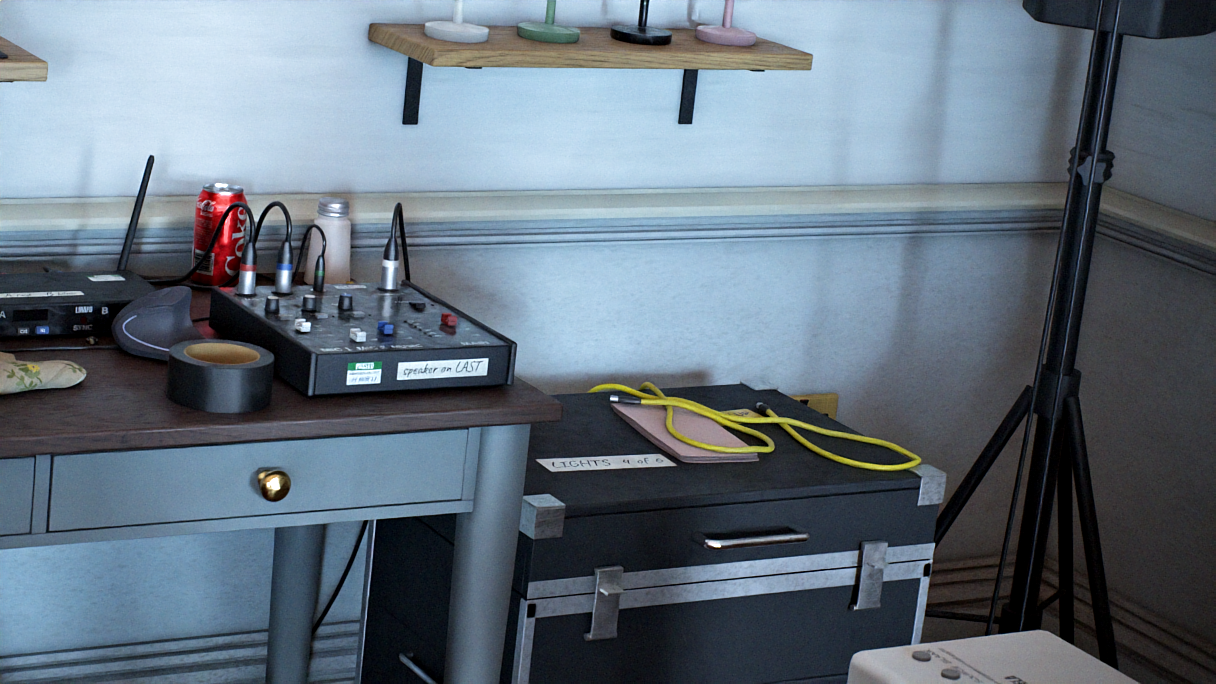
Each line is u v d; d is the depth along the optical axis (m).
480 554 2.931
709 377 3.757
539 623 3.062
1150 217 3.865
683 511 3.121
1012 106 3.896
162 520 2.748
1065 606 3.823
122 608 3.404
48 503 2.689
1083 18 3.366
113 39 3.205
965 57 3.832
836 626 3.278
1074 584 4.055
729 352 3.763
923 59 3.797
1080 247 3.295
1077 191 3.511
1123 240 3.942
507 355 2.926
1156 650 3.881
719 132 3.660
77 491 2.694
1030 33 3.878
